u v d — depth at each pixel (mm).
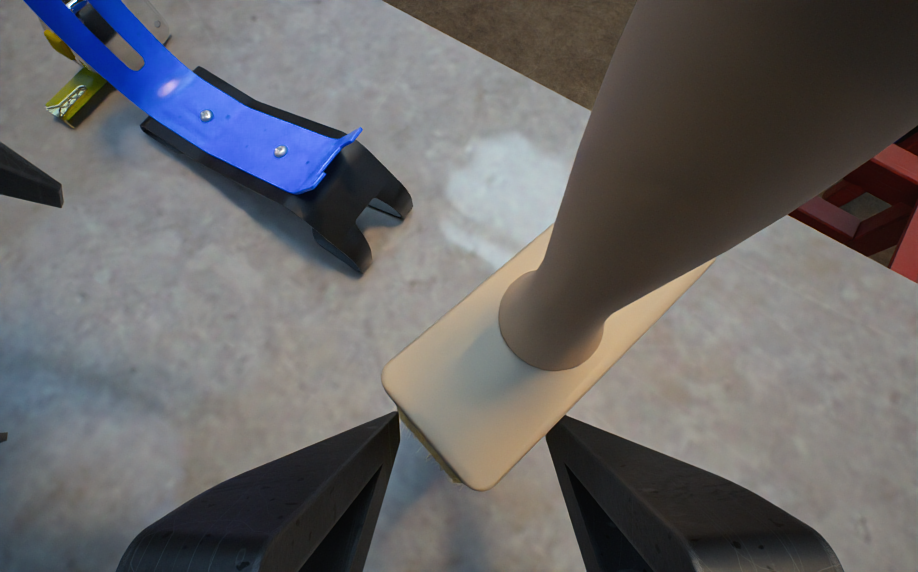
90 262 270
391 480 242
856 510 243
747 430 252
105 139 291
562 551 235
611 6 1327
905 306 273
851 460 249
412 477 243
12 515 234
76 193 281
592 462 102
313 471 93
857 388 259
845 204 1175
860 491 245
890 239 697
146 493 238
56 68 305
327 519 88
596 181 51
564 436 122
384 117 300
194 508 76
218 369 255
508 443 101
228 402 251
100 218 277
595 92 1249
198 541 67
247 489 84
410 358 105
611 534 107
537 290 89
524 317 99
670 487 83
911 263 569
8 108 296
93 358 256
